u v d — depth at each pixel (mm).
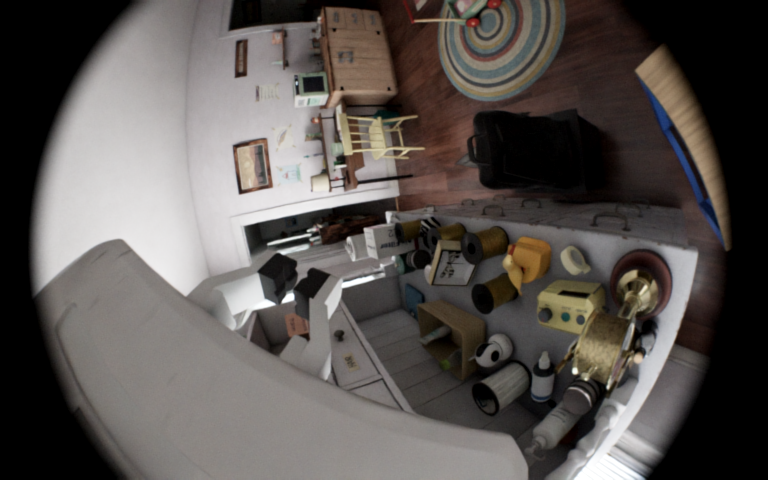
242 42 1946
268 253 100
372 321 1255
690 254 148
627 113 583
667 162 471
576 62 707
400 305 1350
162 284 63
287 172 2544
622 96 570
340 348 583
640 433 287
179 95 1684
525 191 995
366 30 2088
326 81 2174
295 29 2164
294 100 2222
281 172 2518
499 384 505
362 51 2129
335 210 7717
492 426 515
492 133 579
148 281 61
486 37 1142
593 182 751
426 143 2245
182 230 1826
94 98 484
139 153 1093
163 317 54
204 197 2218
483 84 1358
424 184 2479
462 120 1689
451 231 684
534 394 444
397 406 375
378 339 1080
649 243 222
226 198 2325
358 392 423
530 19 793
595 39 539
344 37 2018
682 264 163
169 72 1351
